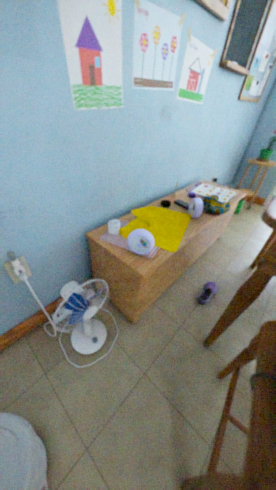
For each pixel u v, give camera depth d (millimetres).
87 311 652
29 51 434
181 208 1071
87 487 543
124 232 824
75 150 634
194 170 1387
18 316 811
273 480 297
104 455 593
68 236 798
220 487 374
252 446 328
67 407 681
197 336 915
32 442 463
